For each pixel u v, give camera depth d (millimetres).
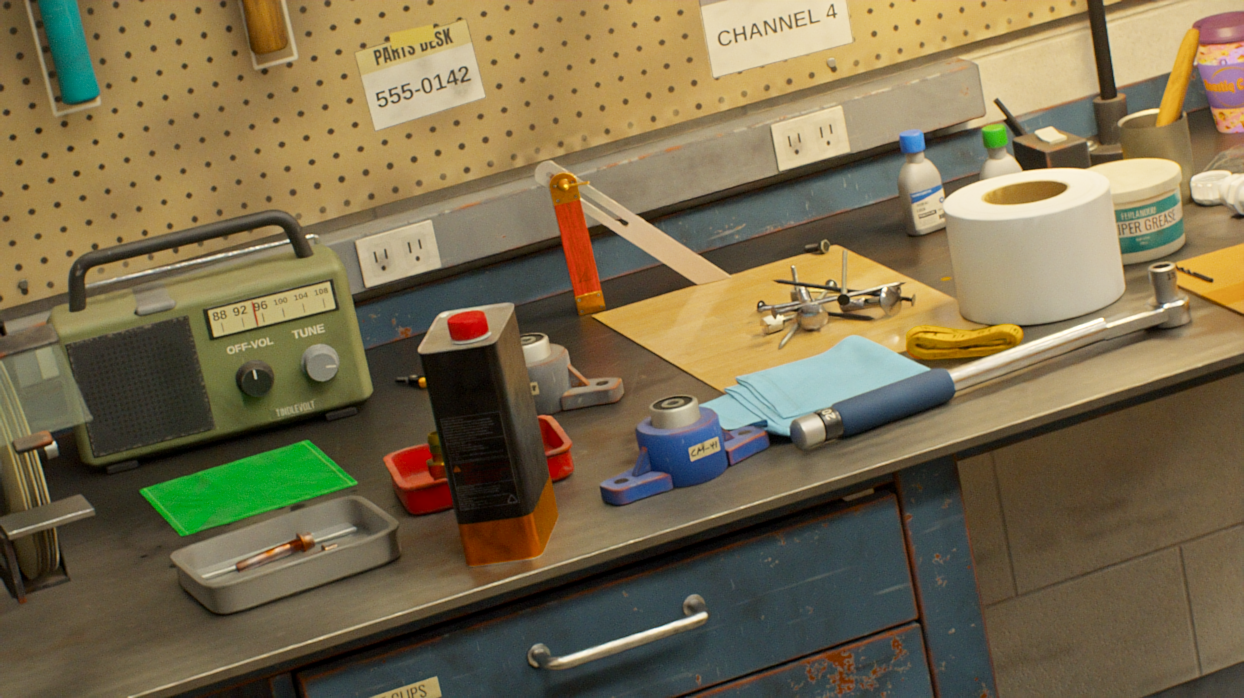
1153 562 4109
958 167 3889
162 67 3570
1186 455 4094
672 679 3108
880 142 3824
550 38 3704
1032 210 3342
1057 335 3243
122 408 3440
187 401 3451
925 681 3194
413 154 3679
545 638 3058
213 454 3462
